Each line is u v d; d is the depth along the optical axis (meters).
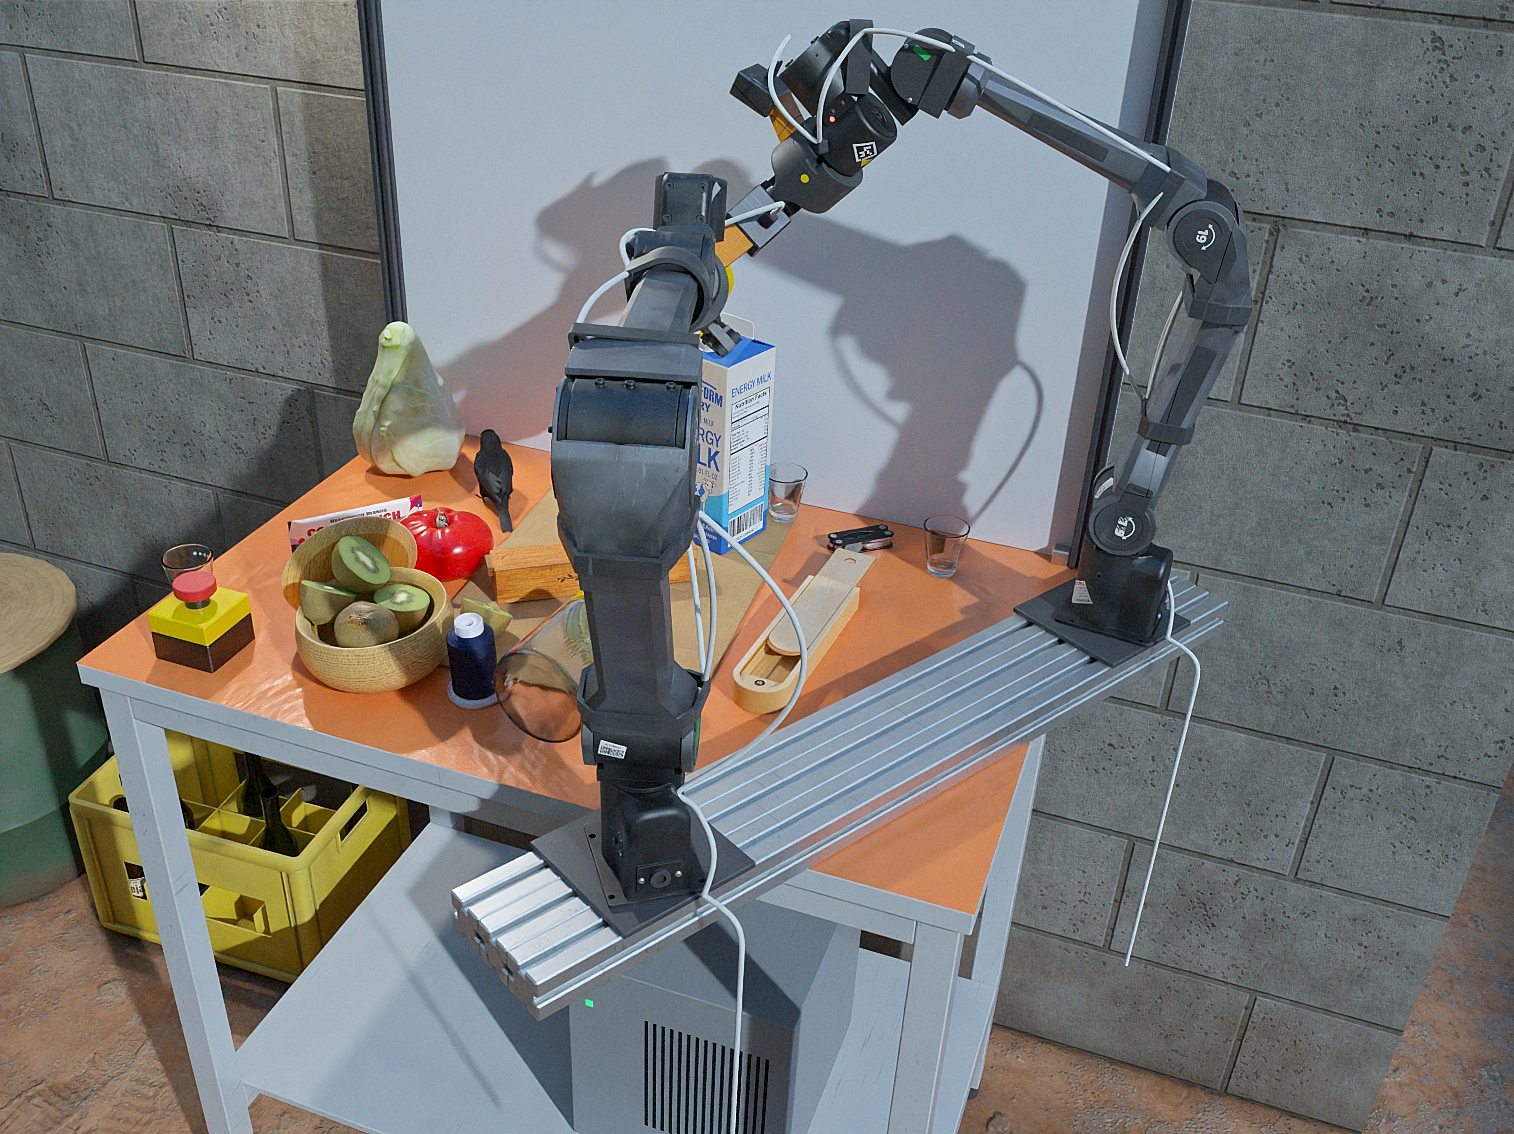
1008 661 1.387
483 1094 1.752
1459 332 1.466
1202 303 1.239
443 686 1.384
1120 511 1.350
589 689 1.014
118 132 1.944
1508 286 1.429
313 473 2.118
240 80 1.836
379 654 1.314
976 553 1.643
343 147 1.830
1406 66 1.368
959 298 1.536
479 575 1.552
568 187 1.632
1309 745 1.755
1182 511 1.668
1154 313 1.568
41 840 2.283
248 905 2.275
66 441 2.272
